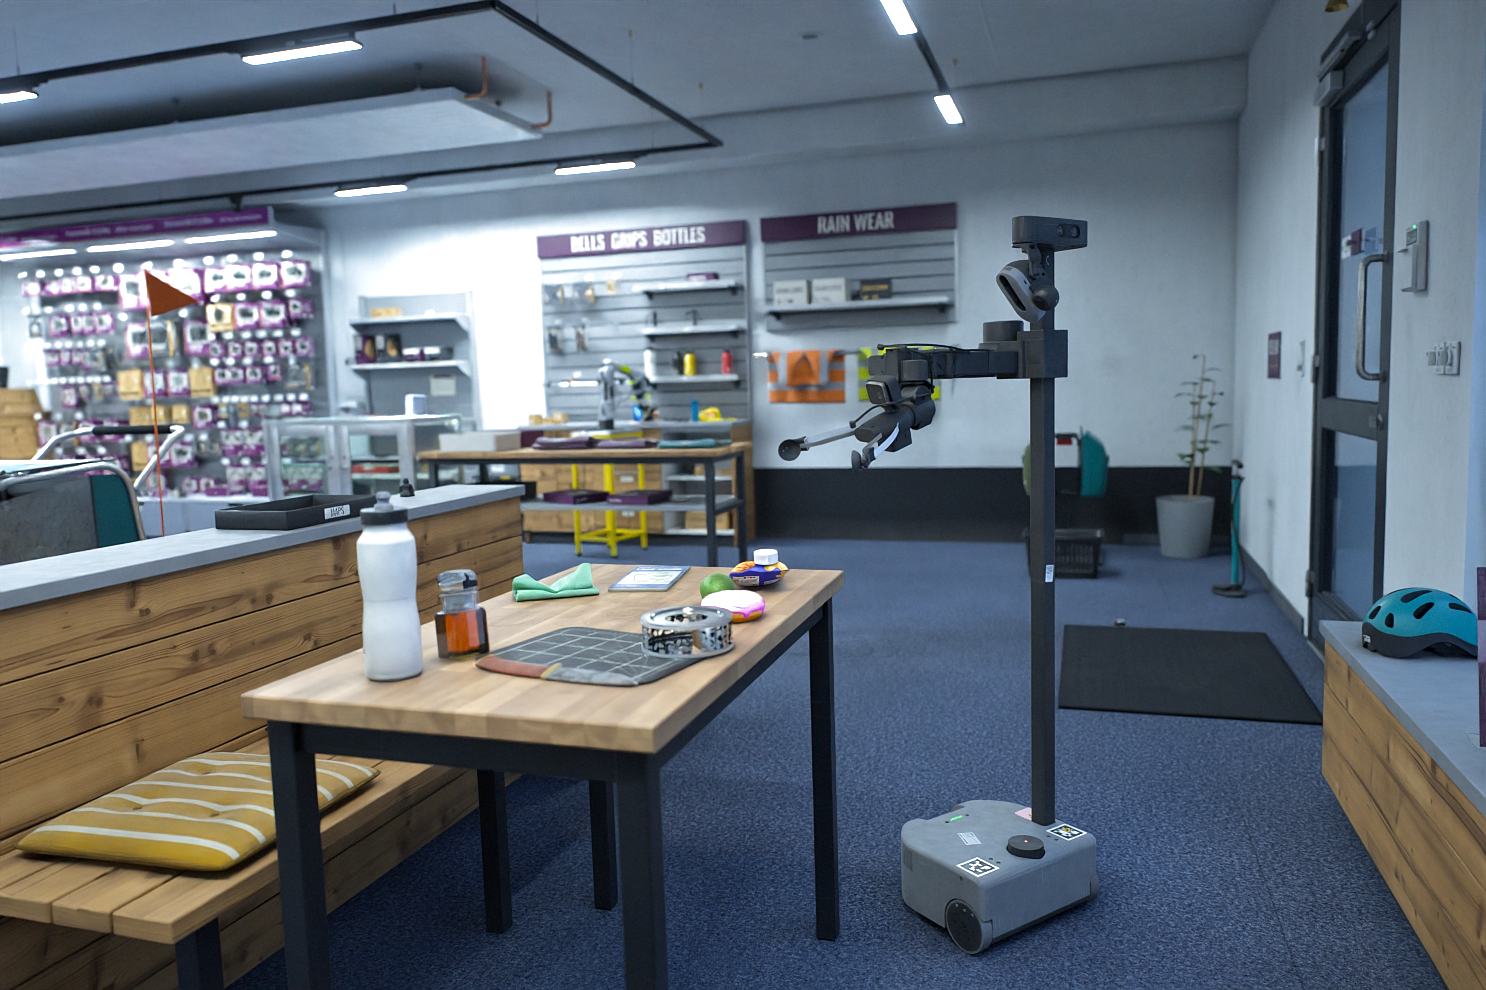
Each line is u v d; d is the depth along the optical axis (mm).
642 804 1193
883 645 4383
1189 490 6561
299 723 1344
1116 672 3869
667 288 7261
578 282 7542
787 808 2747
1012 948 2045
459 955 2081
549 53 5483
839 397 6891
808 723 3420
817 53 5622
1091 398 6681
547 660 1438
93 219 8573
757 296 7285
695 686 1305
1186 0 4984
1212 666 3909
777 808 2748
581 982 1974
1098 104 6167
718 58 5656
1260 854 2407
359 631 2335
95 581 1699
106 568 1734
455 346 8023
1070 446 6751
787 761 3085
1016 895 2039
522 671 1373
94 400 9138
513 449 5768
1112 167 6502
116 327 8977
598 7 4838
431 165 7565
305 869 1361
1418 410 2862
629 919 1214
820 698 2044
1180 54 5840
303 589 2167
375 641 1359
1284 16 4810
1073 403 6718
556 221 7692
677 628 1421
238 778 1696
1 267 9401
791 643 1808
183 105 6247
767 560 1861
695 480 7557
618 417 7667
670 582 1957
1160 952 2016
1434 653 2316
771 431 7356
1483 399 2465
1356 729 2339
